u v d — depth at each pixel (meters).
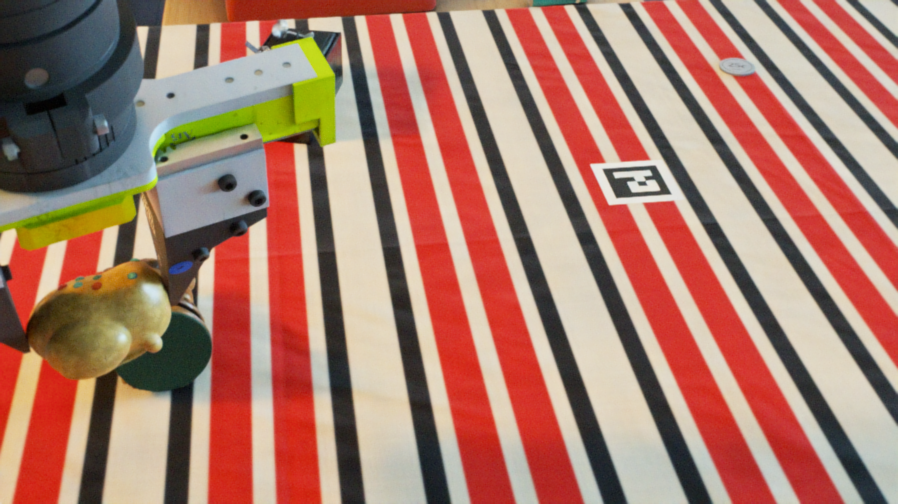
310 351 0.539
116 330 0.413
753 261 0.602
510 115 0.728
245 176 0.388
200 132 0.379
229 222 0.405
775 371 0.531
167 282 0.431
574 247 0.610
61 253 0.601
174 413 0.504
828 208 0.644
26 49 0.303
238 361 0.533
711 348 0.544
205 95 0.375
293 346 0.542
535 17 0.850
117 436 0.492
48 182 0.341
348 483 0.472
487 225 0.626
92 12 0.312
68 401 0.510
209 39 0.814
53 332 0.414
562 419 0.504
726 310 0.568
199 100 0.373
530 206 0.642
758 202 0.648
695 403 0.513
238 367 0.529
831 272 0.594
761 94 0.754
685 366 0.533
